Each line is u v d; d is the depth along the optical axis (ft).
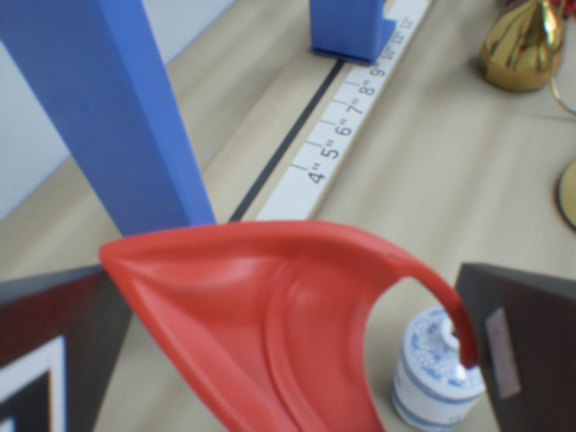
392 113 1.274
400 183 1.124
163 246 0.338
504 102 1.267
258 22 1.597
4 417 0.219
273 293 0.354
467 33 1.469
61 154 1.262
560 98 1.260
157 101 0.538
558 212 1.040
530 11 1.171
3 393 0.218
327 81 1.313
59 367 0.270
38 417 0.248
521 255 0.983
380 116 1.270
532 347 0.273
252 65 1.453
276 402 0.357
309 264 0.355
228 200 1.081
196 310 0.351
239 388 0.351
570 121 1.205
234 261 0.343
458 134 1.208
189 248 0.339
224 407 0.337
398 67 1.380
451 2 1.582
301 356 0.360
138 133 0.561
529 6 1.176
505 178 1.109
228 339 0.357
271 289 0.354
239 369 0.357
